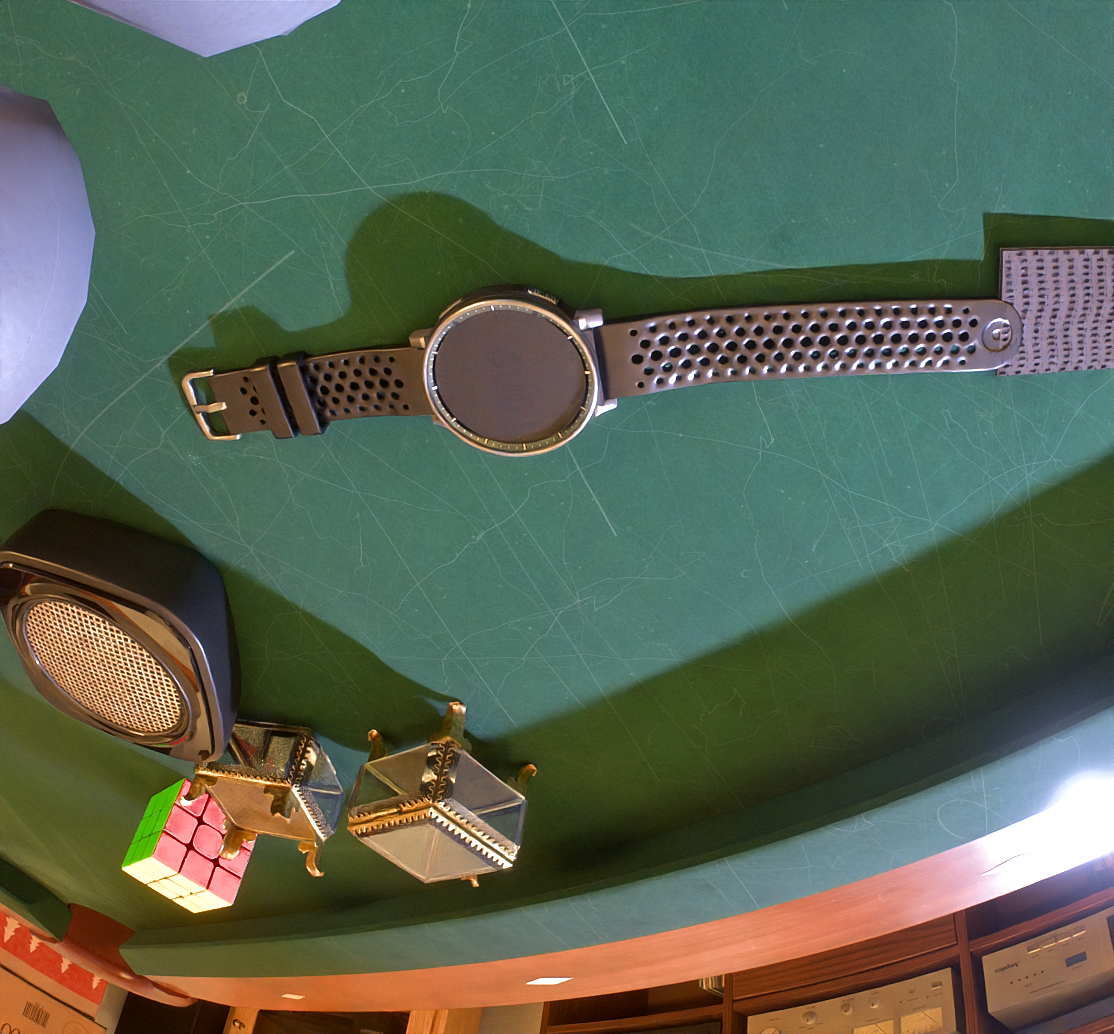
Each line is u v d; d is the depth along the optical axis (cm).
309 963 47.3
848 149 17.2
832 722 30.3
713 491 24.1
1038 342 19.0
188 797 31.0
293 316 21.9
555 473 24.4
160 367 23.5
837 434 22.3
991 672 27.7
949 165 16.9
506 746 33.6
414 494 25.5
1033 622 25.9
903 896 31.8
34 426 25.7
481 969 42.4
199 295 21.7
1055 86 14.9
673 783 34.0
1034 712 26.4
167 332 22.6
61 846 54.4
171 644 25.9
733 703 30.1
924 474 22.7
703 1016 140.1
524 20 16.2
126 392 24.2
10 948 125.8
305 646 31.1
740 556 25.5
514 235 19.8
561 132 17.9
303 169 19.1
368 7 16.2
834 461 22.9
